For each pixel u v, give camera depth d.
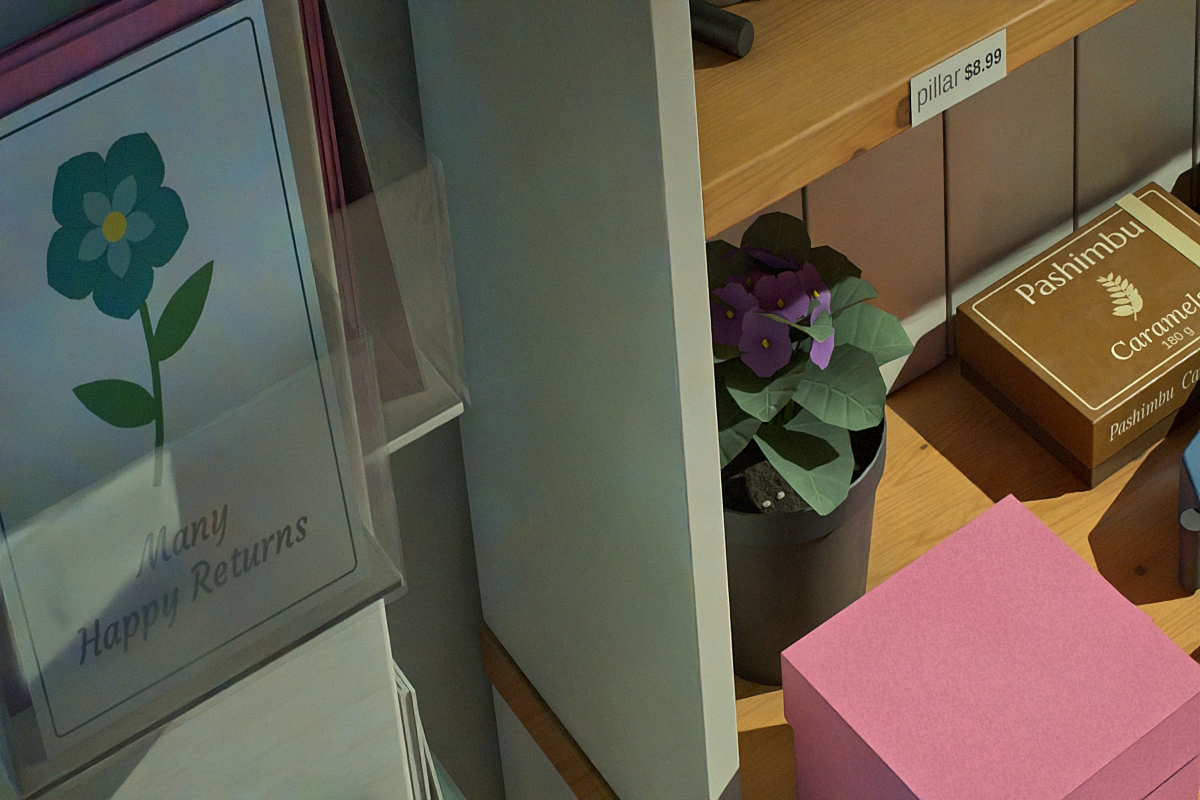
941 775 1.072
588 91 1.007
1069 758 1.070
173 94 0.743
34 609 0.766
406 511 1.274
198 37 0.742
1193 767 1.113
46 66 0.721
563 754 1.253
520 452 1.191
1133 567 1.286
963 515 1.326
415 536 1.284
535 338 1.132
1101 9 1.077
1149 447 1.345
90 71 0.730
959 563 1.158
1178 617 1.259
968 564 1.157
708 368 1.023
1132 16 1.393
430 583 1.301
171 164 0.749
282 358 0.787
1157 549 1.293
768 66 1.044
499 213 1.125
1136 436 1.332
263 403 0.788
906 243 1.360
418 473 1.270
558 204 1.066
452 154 1.153
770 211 1.298
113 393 0.760
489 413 1.211
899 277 1.367
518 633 1.269
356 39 1.155
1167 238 1.404
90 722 0.787
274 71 0.758
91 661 0.782
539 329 1.125
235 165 0.760
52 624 0.771
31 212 0.730
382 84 1.172
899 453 1.365
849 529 1.215
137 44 0.735
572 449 1.134
